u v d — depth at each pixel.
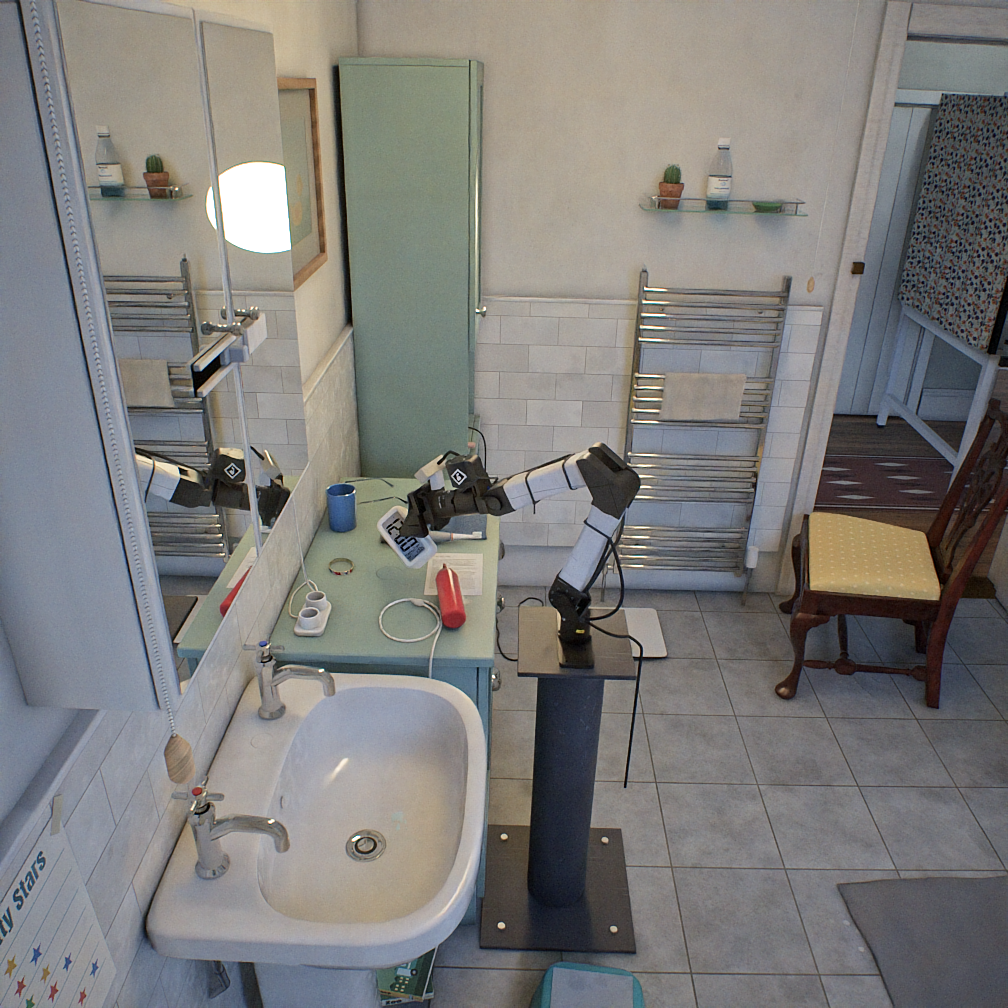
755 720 2.701
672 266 2.811
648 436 3.066
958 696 2.822
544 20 2.486
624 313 2.864
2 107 0.605
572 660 1.694
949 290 4.148
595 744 1.857
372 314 2.451
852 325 4.951
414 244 2.358
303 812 1.425
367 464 2.669
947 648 3.065
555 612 1.862
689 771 2.495
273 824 1.134
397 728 1.567
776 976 1.913
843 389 5.132
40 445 0.728
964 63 4.303
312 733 1.492
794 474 3.149
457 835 1.363
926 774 2.495
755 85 2.555
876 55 2.504
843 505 4.088
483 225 2.761
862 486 4.287
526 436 3.075
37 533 0.769
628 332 2.893
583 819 1.942
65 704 0.861
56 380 0.701
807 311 2.848
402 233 2.345
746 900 2.097
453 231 2.340
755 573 3.348
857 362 5.053
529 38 2.509
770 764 2.526
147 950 1.120
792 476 3.153
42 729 0.894
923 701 2.796
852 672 2.747
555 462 1.663
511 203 2.728
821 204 2.710
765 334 2.788
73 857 0.917
